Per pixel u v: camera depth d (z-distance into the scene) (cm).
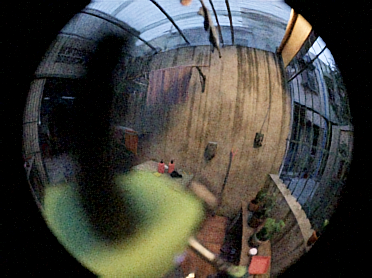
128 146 160.5
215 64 117.6
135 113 180.7
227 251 63.7
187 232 9.3
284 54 54.0
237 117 116.5
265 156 105.9
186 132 144.1
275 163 100.2
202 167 140.1
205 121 132.5
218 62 115.5
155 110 161.2
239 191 122.0
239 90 111.2
